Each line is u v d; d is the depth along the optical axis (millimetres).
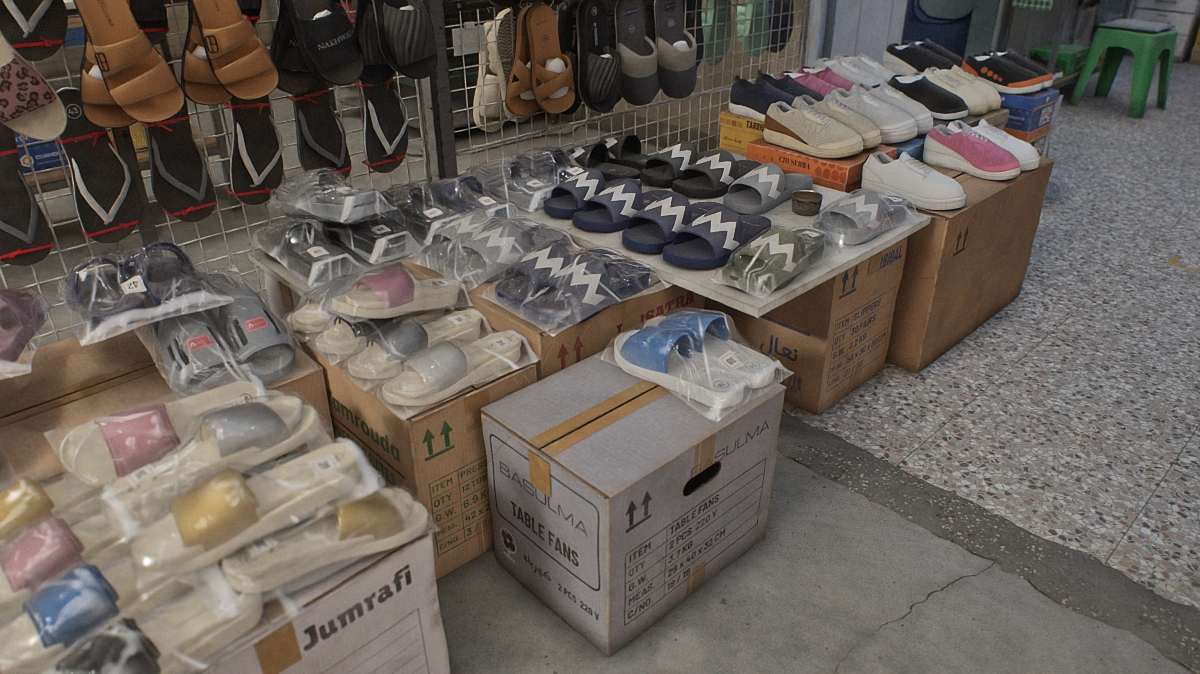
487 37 2099
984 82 2719
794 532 1515
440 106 1975
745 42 2771
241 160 1682
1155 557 1445
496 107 2211
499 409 1300
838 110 2074
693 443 1219
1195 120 4120
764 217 1717
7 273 2551
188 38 1441
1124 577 1402
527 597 1382
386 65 1708
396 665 1132
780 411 1372
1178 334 2159
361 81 1804
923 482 1631
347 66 1567
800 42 3019
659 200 1676
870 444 1749
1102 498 1587
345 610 1026
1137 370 2001
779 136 2080
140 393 1345
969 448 1733
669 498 1225
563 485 1192
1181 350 2085
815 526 1529
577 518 1193
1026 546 1469
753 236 1639
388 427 1311
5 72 1229
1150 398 1892
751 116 2383
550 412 1291
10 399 1331
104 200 1529
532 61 1993
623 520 1163
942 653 1272
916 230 1767
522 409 1299
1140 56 4058
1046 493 1602
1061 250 2654
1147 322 2219
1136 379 1965
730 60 3263
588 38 2031
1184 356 2058
